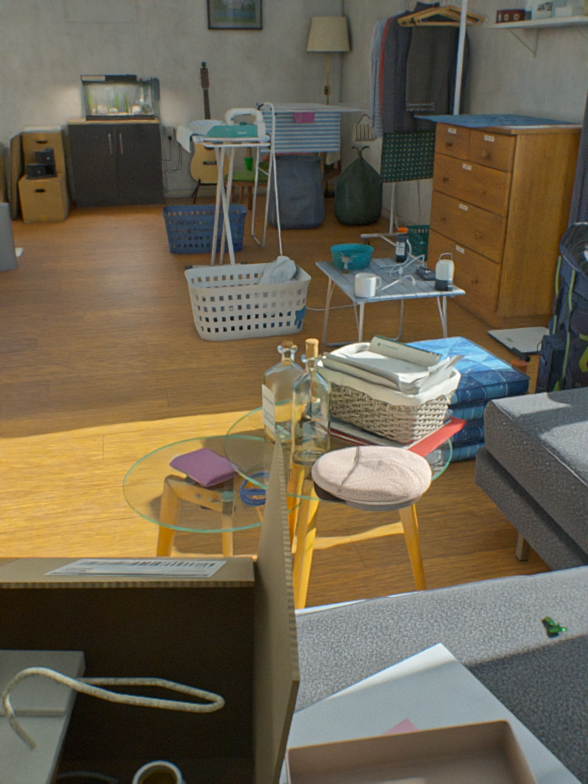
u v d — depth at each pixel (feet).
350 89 23.467
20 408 9.706
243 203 23.536
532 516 5.989
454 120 12.495
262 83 23.792
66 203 21.827
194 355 11.440
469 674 3.500
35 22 21.815
